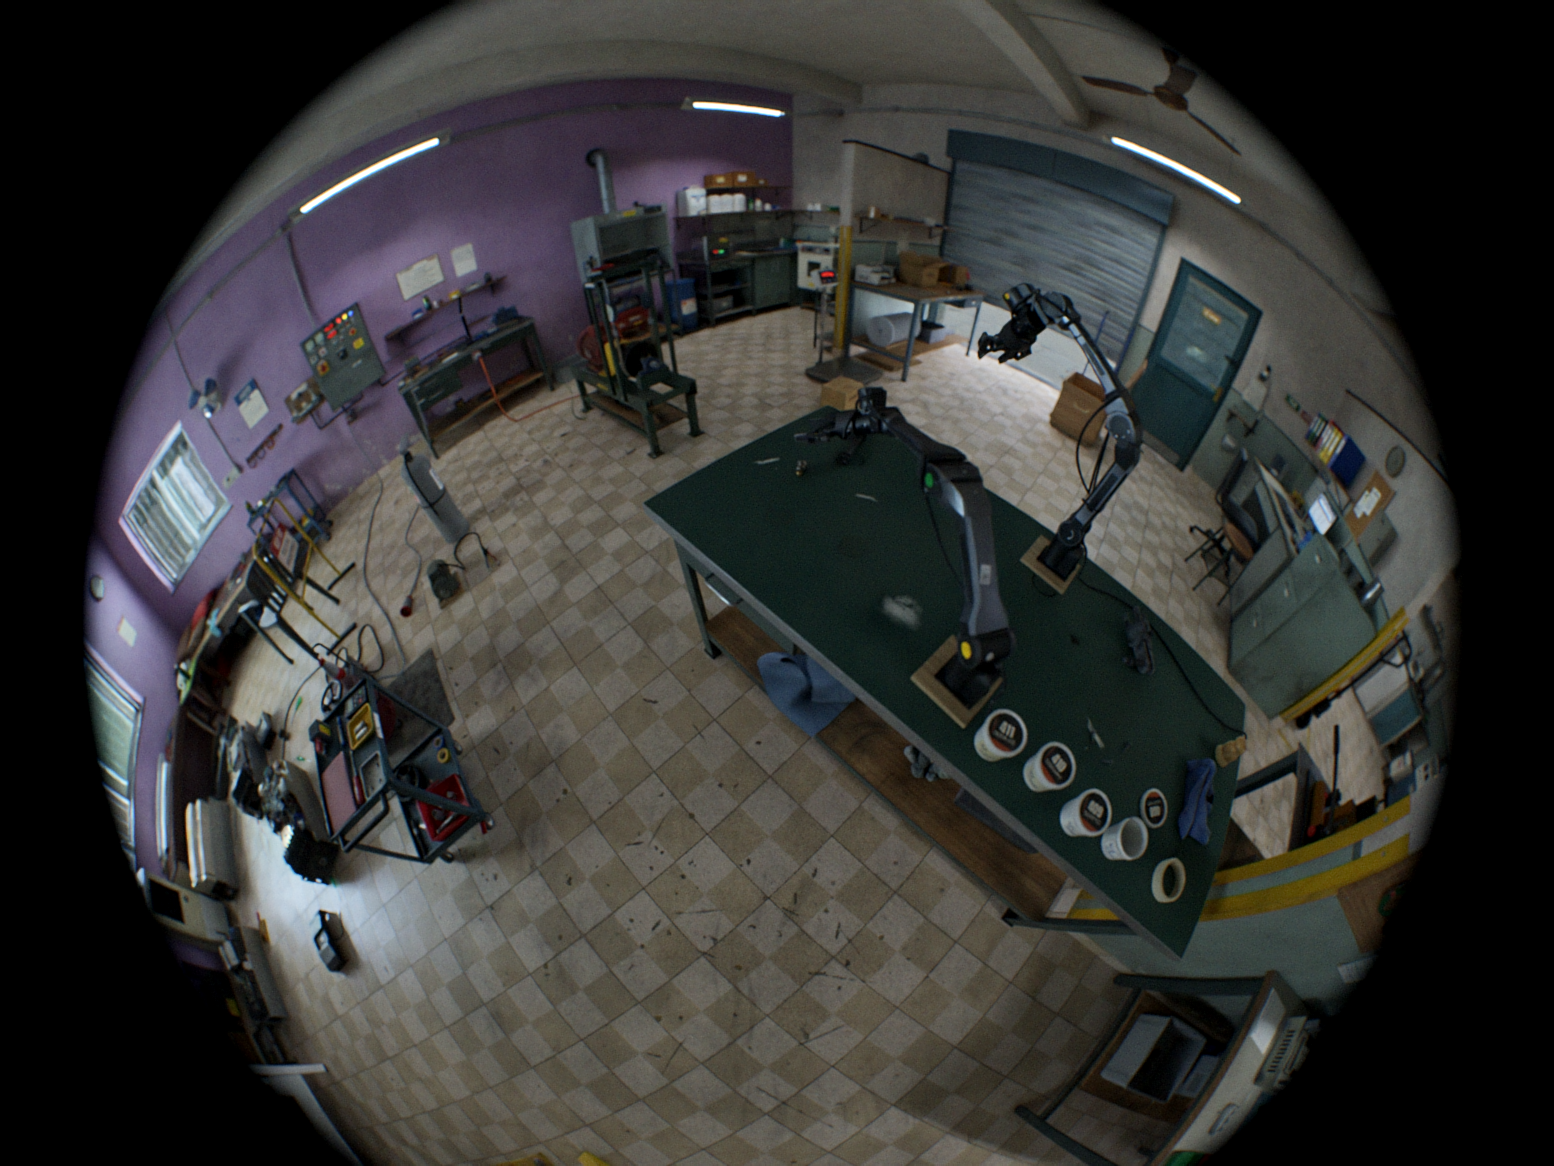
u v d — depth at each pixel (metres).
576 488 2.342
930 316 3.882
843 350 3.385
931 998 0.914
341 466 2.313
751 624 1.525
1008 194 2.172
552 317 3.183
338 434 2.123
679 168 2.694
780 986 0.975
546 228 2.412
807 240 4.208
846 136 2.638
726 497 1.024
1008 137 1.661
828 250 3.627
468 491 2.435
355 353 1.755
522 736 1.454
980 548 0.576
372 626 1.762
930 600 0.836
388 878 1.013
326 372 1.611
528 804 1.298
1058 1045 0.691
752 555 0.908
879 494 1.030
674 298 3.638
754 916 1.117
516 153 1.561
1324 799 0.332
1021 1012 0.821
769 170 3.272
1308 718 1.075
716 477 1.073
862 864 1.211
